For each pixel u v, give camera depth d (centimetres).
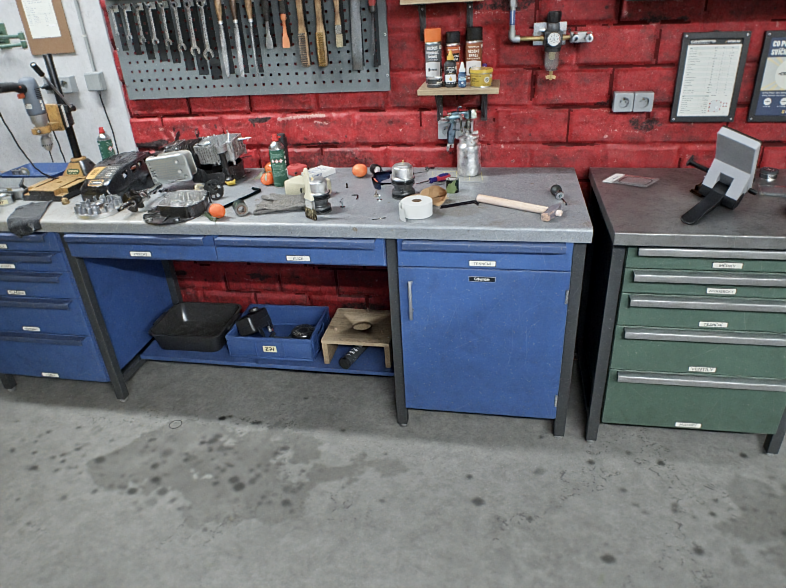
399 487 208.6
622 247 182.3
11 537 197.1
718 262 176.6
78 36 249.7
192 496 209.8
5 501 211.9
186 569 182.9
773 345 182.7
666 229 175.1
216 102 253.4
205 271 298.2
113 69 254.1
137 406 258.5
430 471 214.6
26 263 230.0
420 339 211.7
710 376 195.7
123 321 264.0
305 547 188.1
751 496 194.8
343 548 187.0
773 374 191.3
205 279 300.5
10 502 211.4
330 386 263.8
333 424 240.8
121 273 261.2
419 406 227.0
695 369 195.7
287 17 228.3
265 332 279.4
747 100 214.0
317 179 200.1
